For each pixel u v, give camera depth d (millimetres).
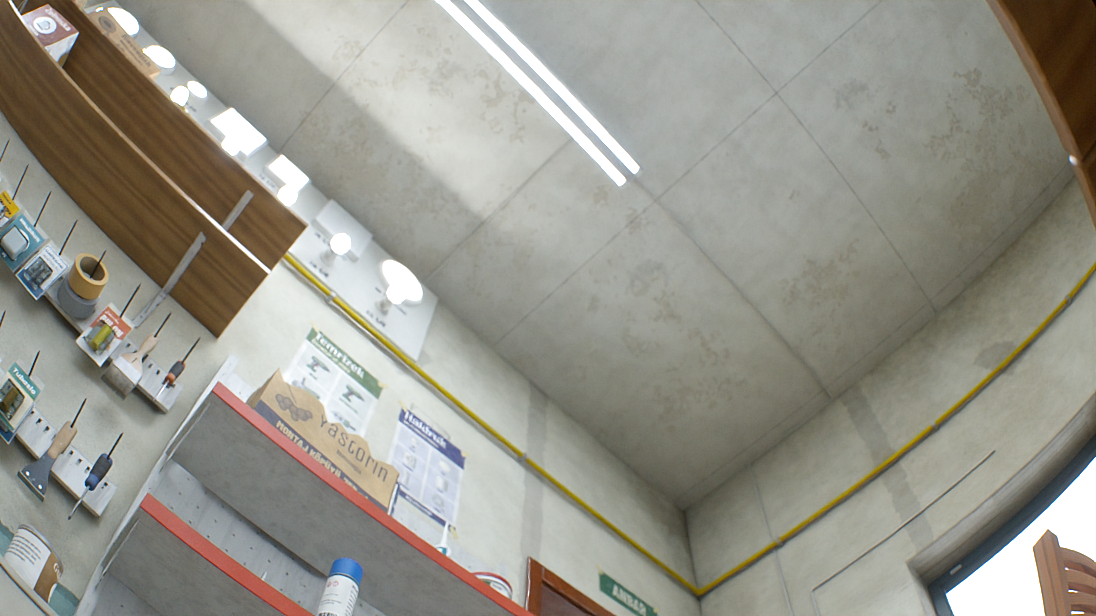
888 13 2461
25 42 1476
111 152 1654
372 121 2738
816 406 3287
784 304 3052
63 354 1420
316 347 2234
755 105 2672
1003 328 2637
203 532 1428
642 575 2843
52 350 1395
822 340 3127
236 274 1812
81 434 1342
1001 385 2473
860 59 2560
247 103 2700
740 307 3064
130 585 1143
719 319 3093
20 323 1342
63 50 1705
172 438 1521
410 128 2750
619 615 2523
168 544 1076
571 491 2870
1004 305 2705
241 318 2037
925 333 3032
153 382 1569
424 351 2722
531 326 3129
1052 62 397
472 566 2062
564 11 2536
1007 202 2785
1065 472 2136
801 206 2850
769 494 3182
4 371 1228
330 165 2821
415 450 2287
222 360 1867
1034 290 2588
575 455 3099
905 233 2882
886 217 2854
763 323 3096
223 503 1527
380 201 2888
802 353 3159
